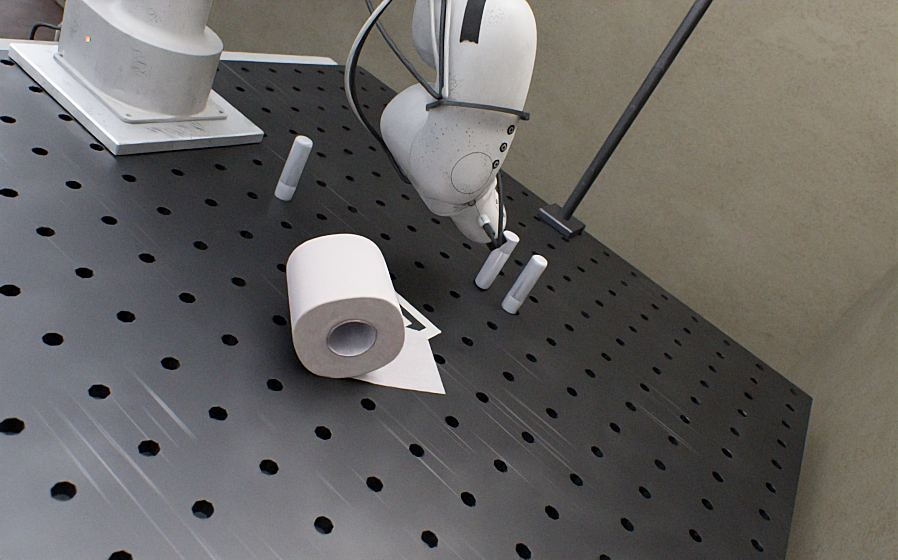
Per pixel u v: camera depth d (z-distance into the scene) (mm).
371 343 506
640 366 756
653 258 1530
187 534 369
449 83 505
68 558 332
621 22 1451
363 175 825
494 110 511
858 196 1292
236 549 375
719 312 1479
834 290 1350
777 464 725
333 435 472
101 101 656
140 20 640
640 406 688
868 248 1302
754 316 1442
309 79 1002
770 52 1315
